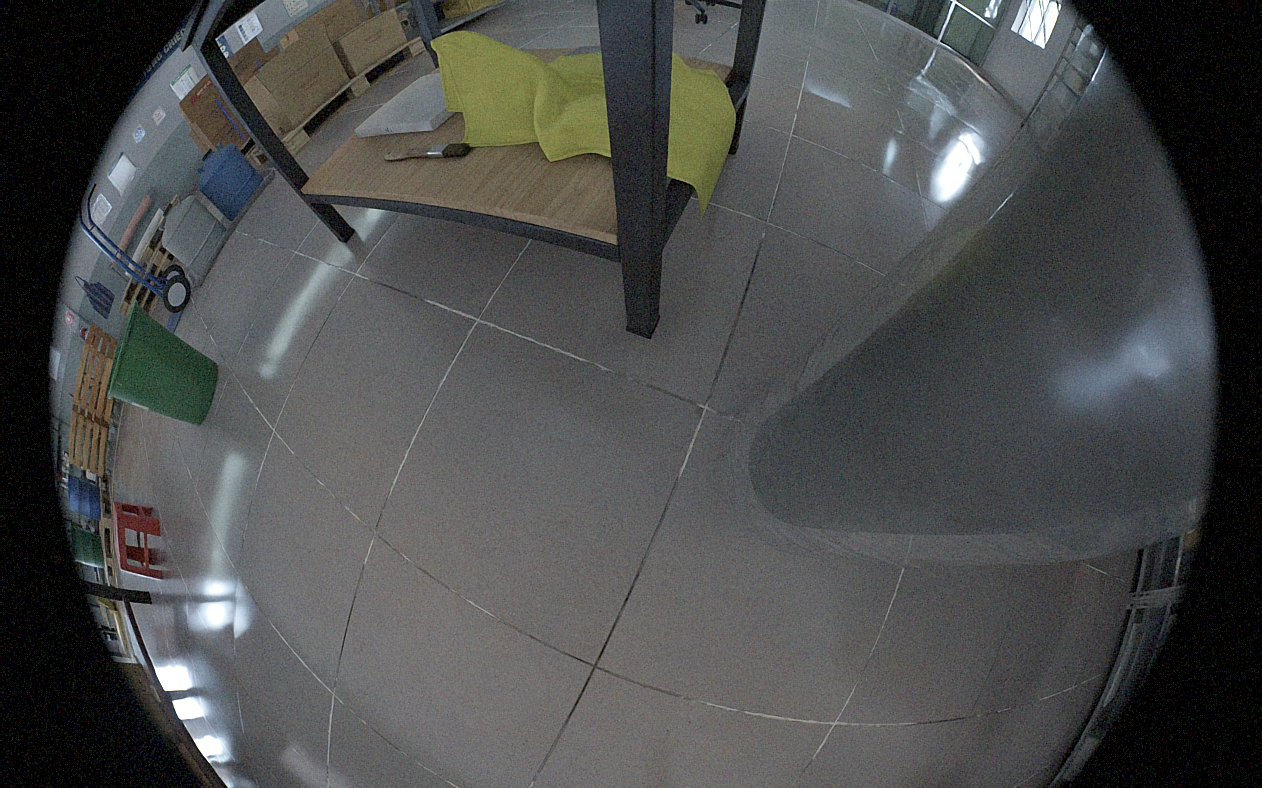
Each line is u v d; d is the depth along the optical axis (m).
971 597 0.393
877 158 0.745
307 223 0.751
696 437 0.515
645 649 0.420
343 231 0.665
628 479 0.498
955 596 0.400
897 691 0.356
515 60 0.327
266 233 0.782
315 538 0.464
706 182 0.455
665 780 0.336
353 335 0.594
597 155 0.413
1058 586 0.345
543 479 0.501
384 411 0.540
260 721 0.264
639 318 0.517
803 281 0.597
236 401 0.562
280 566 0.439
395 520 0.481
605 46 0.162
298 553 0.452
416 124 0.465
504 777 0.332
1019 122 1.341
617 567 0.460
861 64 1.069
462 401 0.542
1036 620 0.333
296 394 0.558
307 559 0.450
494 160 0.423
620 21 0.141
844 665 0.389
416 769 0.318
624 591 0.448
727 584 0.447
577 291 0.599
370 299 0.621
